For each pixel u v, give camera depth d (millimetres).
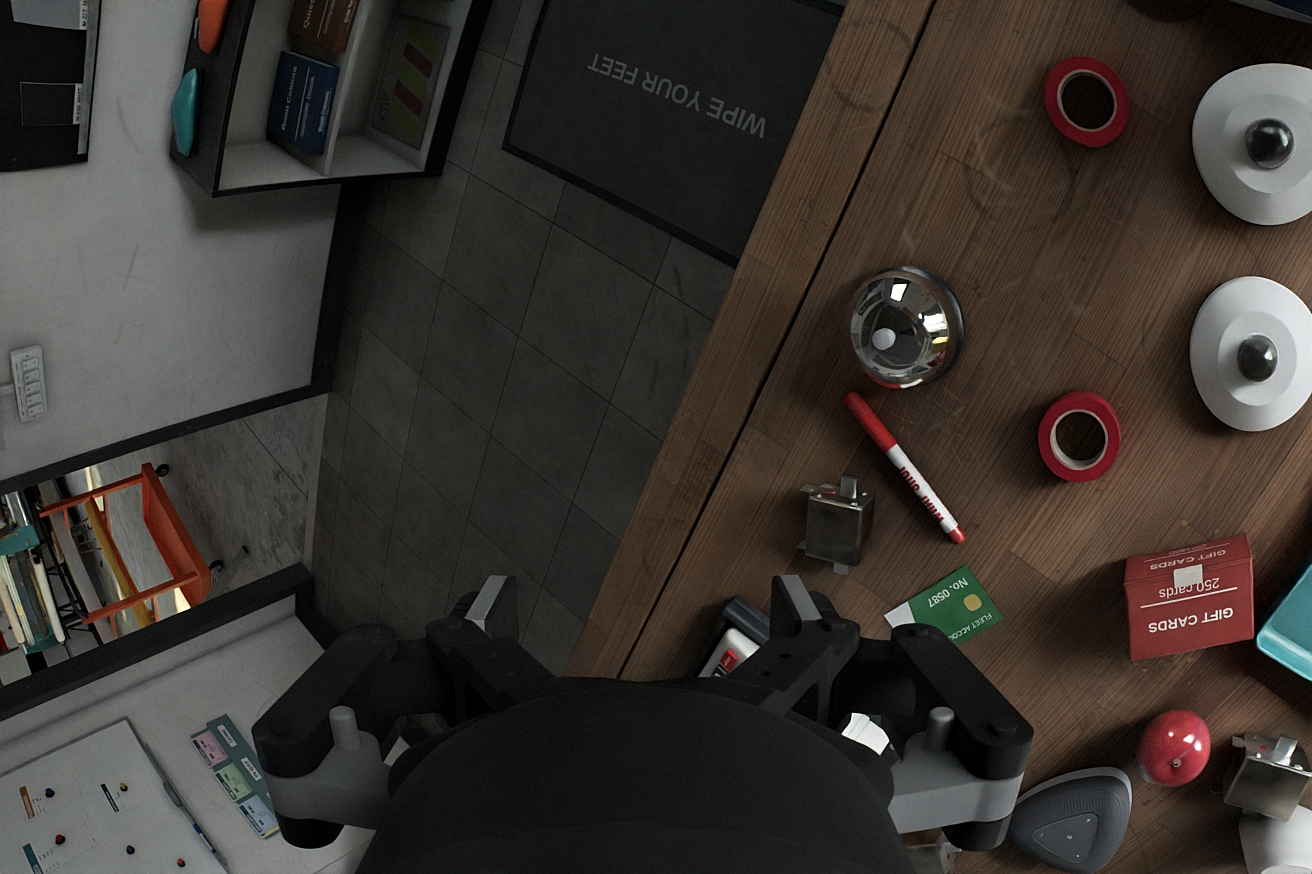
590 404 1972
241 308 2164
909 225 516
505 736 83
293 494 3098
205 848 2090
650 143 1672
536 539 2224
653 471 705
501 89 1887
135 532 5283
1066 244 454
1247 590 380
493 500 2292
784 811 68
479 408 2225
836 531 578
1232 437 408
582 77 1729
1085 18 398
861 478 587
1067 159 437
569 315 1940
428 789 78
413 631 2782
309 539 3110
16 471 1674
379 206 2285
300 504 3080
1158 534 455
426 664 164
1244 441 402
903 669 155
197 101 1483
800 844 63
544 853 58
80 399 1791
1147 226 416
